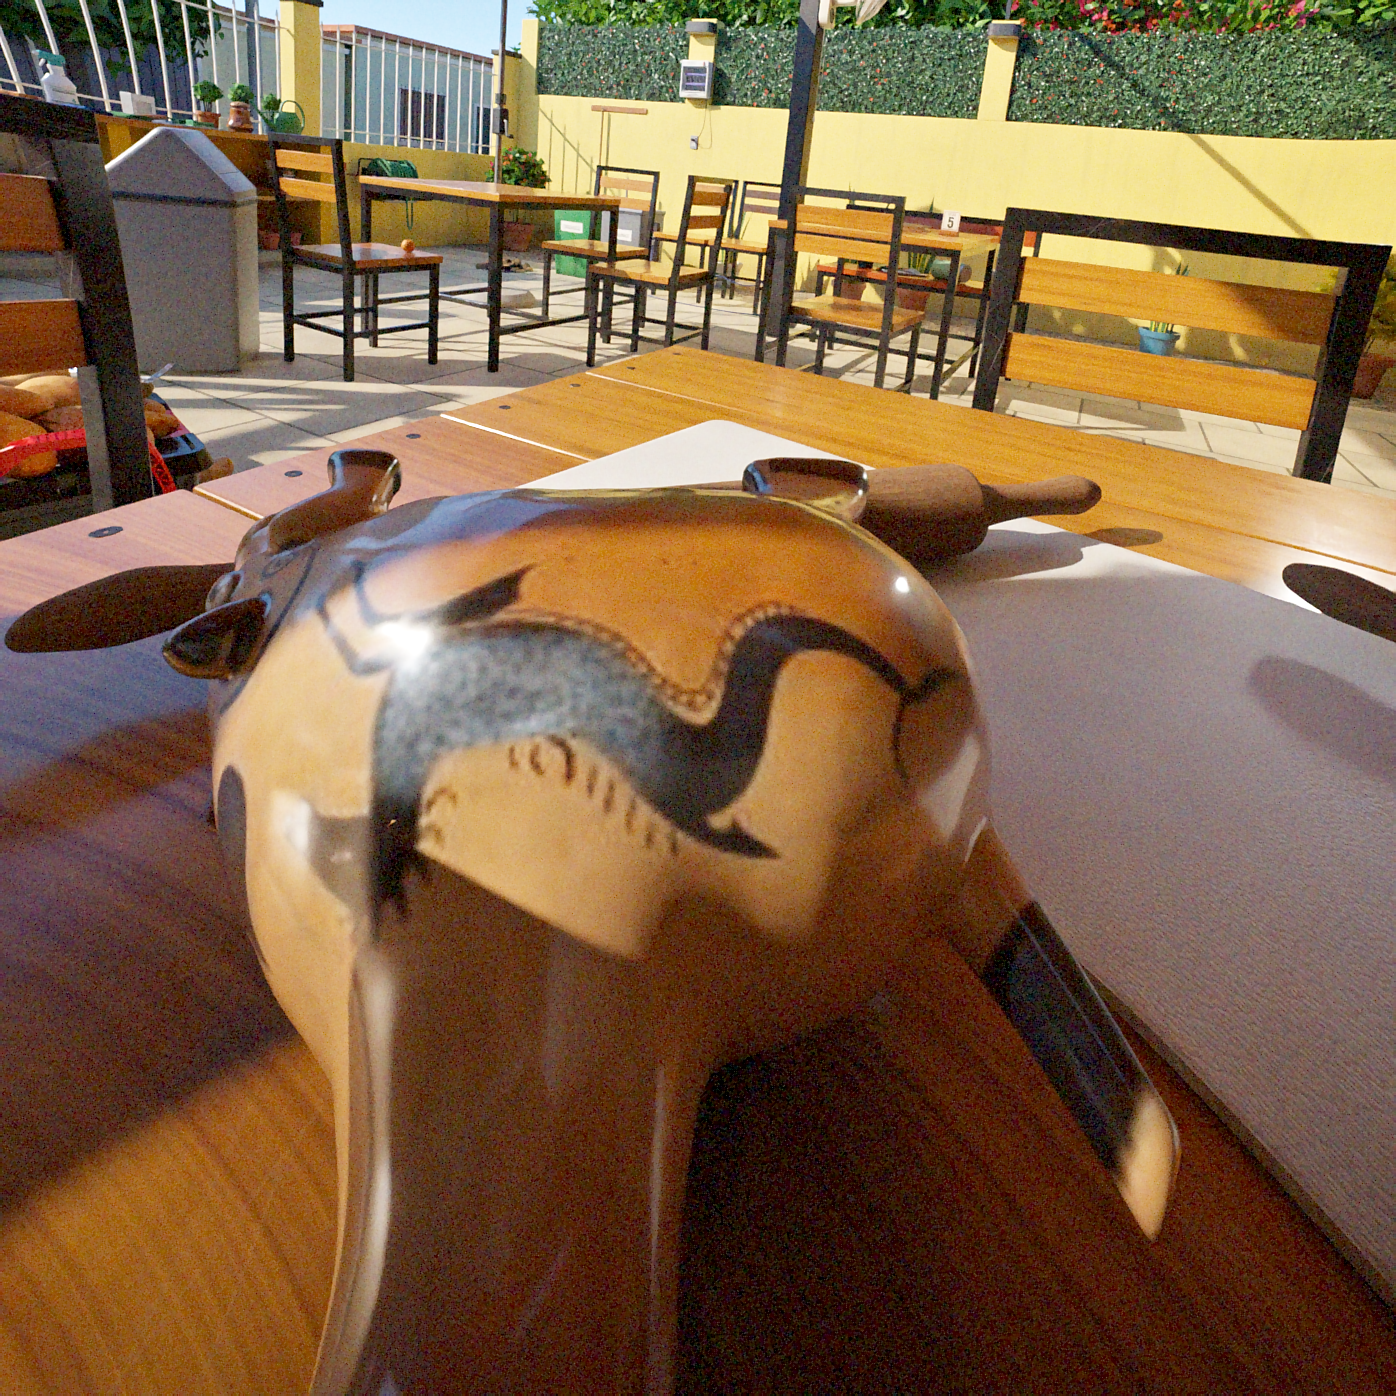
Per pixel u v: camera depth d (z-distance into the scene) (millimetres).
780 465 172
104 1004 148
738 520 132
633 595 113
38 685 211
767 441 434
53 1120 139
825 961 107
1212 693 242
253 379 2647
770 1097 133
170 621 201
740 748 105
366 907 100
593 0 7760
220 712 123
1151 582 312
